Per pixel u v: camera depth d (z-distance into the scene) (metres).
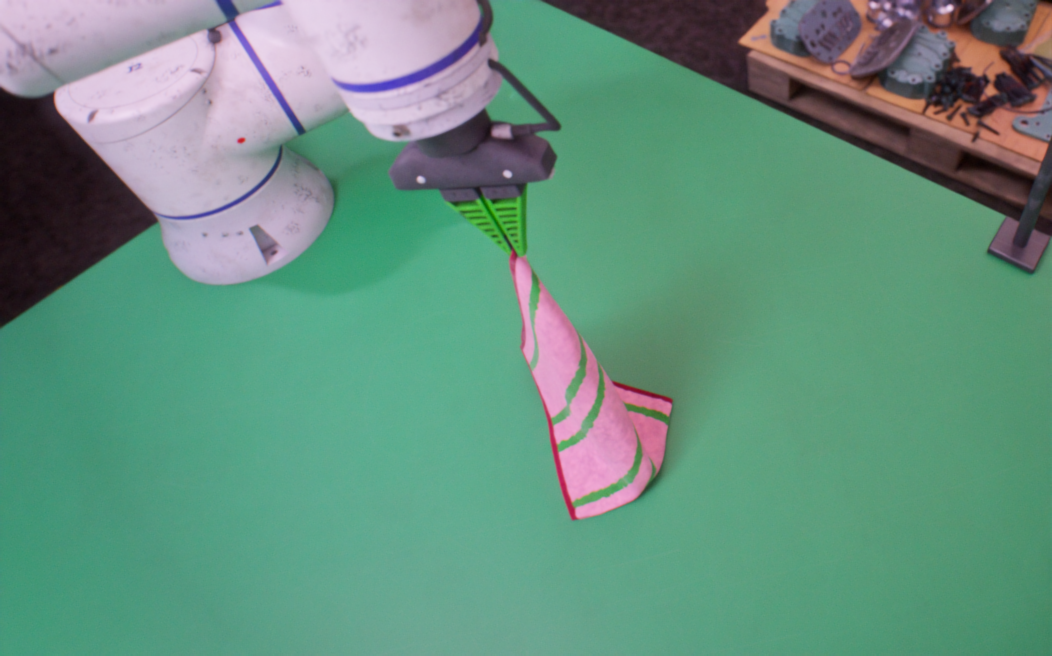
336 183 1.108
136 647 0.720
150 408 0.881
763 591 0.741
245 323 0.954
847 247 1.012
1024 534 0.771
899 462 0.822
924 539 0.769
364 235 1.043
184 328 0.951
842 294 0.964
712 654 0.707
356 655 0.712
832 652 0.706
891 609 0.728
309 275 1.000
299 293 0.982
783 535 0.775
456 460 0.833
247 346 0.932
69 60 0.462
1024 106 2.151
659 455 0.821
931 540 0.769
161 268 1.013
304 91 0.926
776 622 0.723
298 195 1.017
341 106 0.973
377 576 0.757
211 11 0.502
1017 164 2.015
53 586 0.757
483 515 0.794
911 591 0.738
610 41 1.313
